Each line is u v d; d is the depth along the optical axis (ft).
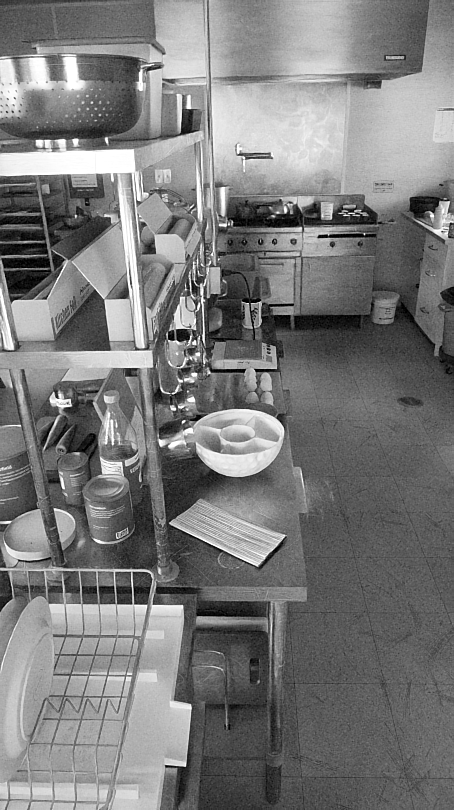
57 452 5.053
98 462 5.003
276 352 7.219
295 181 16.555
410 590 7.340
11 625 2.477
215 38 12.332
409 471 9.776
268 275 15.394
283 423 5.557
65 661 3.114
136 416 5.097
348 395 12.462
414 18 12.047
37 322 3.096
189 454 3.514
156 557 3.904
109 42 3.291
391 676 6.220
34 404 12.425
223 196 15.695
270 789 4.926
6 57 2.442
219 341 7.618
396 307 17.991
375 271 17.714
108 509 3.904
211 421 4.990
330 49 12.363
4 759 2.253
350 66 12.502
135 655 3.047
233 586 3.646
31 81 2.481
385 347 14.952
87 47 3.647
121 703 2.892
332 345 15.166
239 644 4.626
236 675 4.841
